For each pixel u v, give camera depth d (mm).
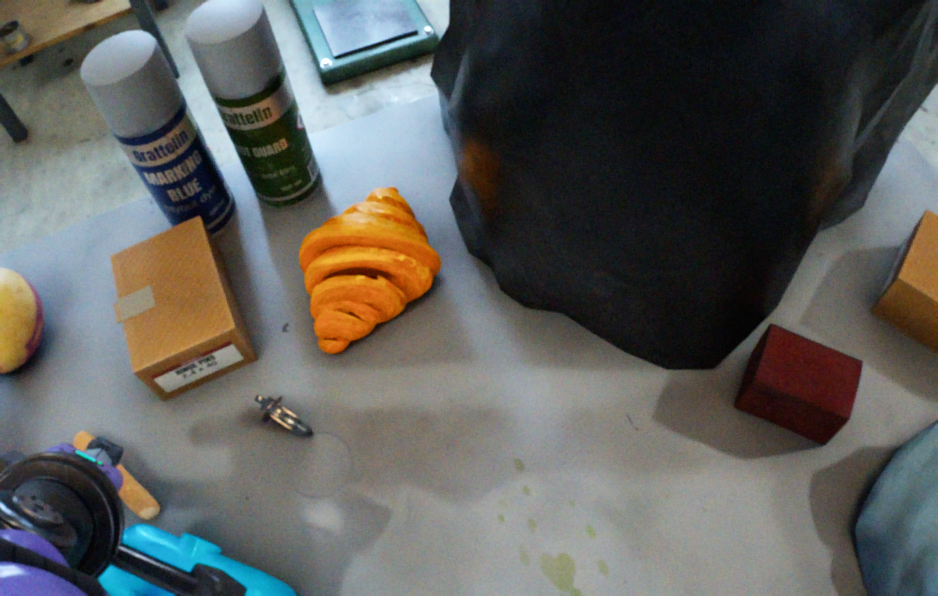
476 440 509
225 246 620
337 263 537
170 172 547
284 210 637
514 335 553
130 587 379
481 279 582
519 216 462
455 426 516
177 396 543
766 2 312
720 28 319
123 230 641
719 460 486
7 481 289
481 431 512
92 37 2092
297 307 580
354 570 463
